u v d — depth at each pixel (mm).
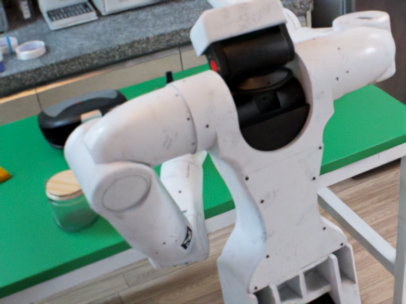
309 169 970
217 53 858
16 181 1541
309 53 923
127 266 2392
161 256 955
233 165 892
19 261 1298
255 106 902
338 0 2391
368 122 1738
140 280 2330
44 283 1301
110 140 787
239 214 1020
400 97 2674
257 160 907
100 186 784
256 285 986
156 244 915
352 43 962
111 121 796
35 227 1392
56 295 2262
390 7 2412
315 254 1040
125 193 821
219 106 842
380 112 1782
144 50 2070
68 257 1309
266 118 909
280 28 900
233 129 865
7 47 1982
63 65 1944
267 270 989
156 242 911
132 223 861
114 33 2092
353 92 1880
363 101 1835
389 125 1724
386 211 2644
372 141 1659
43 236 1366
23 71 1883
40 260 1301
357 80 974
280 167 936
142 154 802
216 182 1524
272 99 924
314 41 946
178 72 2019
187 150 847
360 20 1021
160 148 812
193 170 1177
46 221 1409
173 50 2157
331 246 1056
